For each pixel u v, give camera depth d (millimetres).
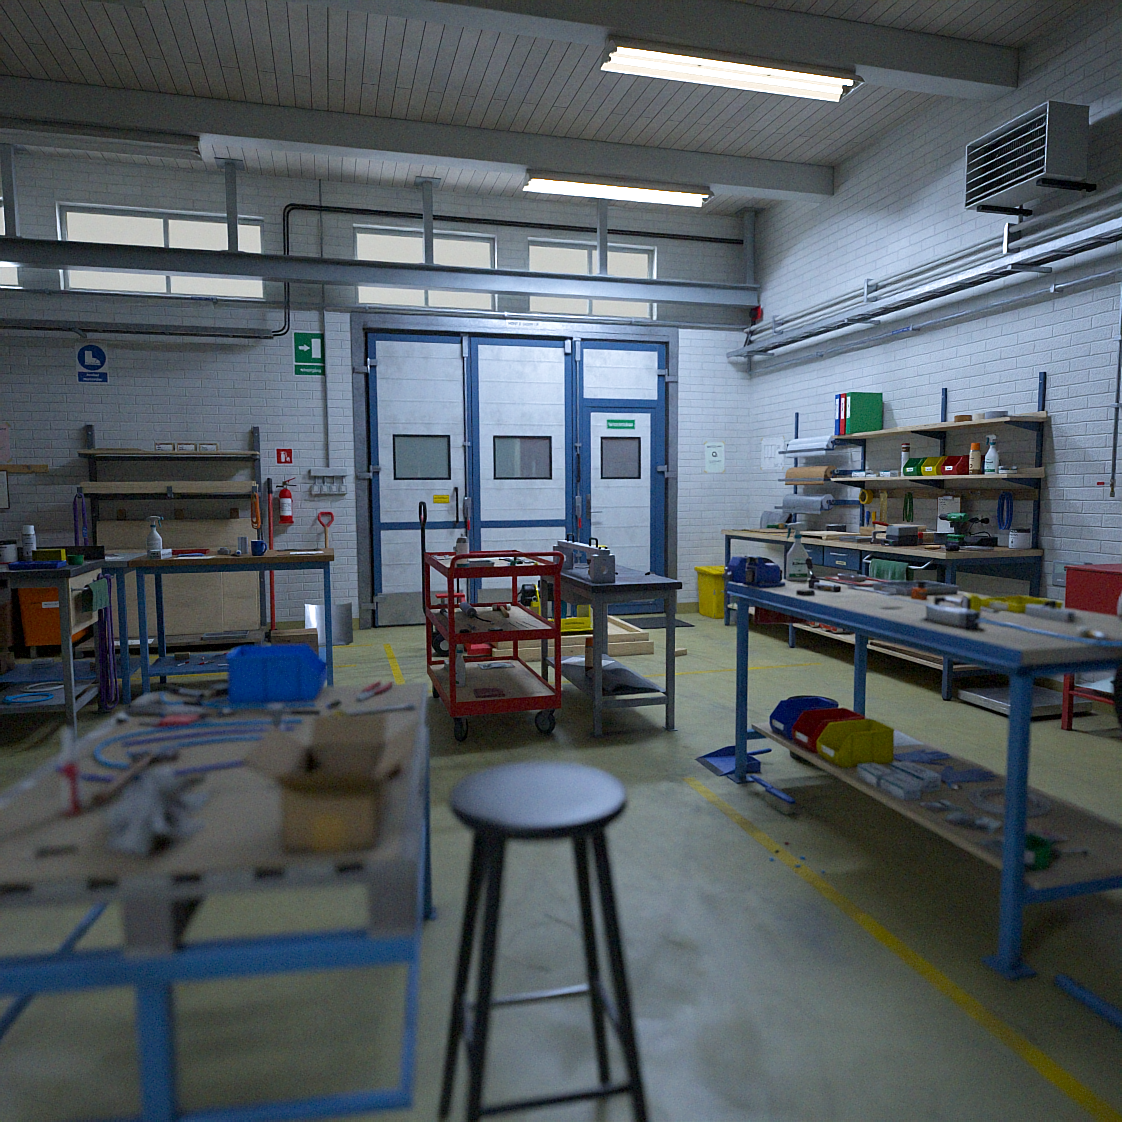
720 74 4751
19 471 6769
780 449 7952
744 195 6980
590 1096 1420
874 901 2568
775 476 8058
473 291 7466
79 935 1835
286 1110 1307
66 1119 1699
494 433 7814
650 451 8246
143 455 7021
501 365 7777
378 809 1347
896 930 2400
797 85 4885
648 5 4463
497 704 4190
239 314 7128
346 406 7429
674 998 2088
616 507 8202
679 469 8341
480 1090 1378
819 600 2991
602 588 4197
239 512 7264
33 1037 1956
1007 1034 1941
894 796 2793
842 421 6450
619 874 2759
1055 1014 2014
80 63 5215
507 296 7731
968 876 2728
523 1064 1852
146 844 1301
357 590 7592
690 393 8303
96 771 1691
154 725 2020
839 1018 2005
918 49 4921
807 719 3389
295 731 1962
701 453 8390
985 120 5389
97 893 1227
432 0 4168
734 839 3027
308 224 7215
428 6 4215
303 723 2028
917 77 4983
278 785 1601
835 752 3086
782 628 7524
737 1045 1910
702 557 8491
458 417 7711
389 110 5891
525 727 4464
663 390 8224
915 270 6068
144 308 6929
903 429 5803
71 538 6928
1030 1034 1942
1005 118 5232
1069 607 4285
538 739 4249
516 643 5246
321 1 4165
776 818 3216
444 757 3974
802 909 2523
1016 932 2181
